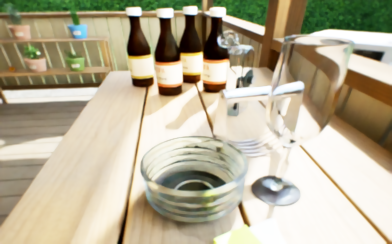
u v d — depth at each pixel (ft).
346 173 1.141
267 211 0.941
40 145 6.023
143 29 7.731
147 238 0.840
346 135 1.450
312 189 1.046
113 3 19.121
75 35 7.019
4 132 6.616
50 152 5.761
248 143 1.372
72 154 1.285
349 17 21.536
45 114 7.609
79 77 8.465
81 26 6.895
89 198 1.005
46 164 1.210
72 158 1.253
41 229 0.873
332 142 1.382
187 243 0.823
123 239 0.842
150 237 0.844
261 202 0.982
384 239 0.854
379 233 0.874
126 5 19.471
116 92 2.111
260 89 1.085
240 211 1.011
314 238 0.836
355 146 1.345
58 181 1.098
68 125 6.951
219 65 1.923
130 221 0.904
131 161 1.236
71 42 7.762
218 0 19.738
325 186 1.062
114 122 1.608
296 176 1.121
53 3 18.923
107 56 7.387
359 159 1.238
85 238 0.840
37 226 0.885
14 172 5.104
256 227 0.790
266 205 0.967
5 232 0.863
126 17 7.481
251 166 1.188
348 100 1.781
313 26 21.445
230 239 0.732
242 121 1.612
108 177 1.121
